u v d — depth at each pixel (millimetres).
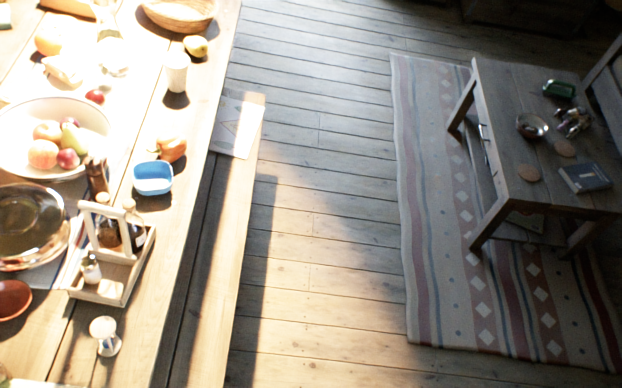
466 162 2792
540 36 3702
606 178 2209
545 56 3561
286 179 2492
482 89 2470
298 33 3207
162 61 1550
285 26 3224
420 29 3485
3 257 1111
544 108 2467
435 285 2282
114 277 1224
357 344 2055
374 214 2466
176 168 1459
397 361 2046
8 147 1354
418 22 3531
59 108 1437
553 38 3716
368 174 2615
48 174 1344
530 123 2356
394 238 2403
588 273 2484
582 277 2464
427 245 2405
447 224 2507
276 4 3342
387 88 3054
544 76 2624
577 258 2528
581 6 3514
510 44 3581
